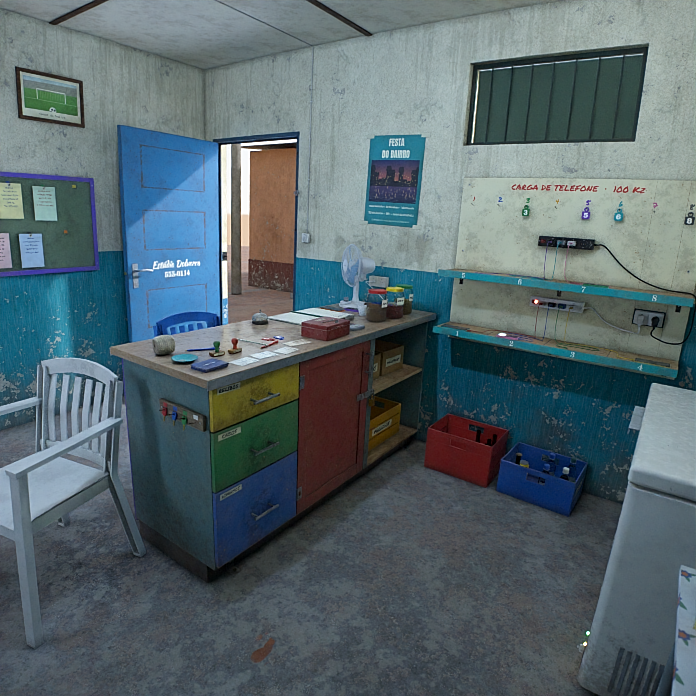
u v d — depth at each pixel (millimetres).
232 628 1714
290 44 3210
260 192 9651
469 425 3084
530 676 1566
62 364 1970
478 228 2801
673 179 2218
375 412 3261
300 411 2104
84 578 1901
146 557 2049
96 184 3343
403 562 2108
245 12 2706
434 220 2964
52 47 2926
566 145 2460
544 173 2549
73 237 3274
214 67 3785
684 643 805
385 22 2769
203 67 3793
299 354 1997
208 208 3958
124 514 1954
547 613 1842
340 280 3461
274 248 9708
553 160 2511
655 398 1833
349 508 2495
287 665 1577
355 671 1568
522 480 2611
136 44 3280
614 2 2208
